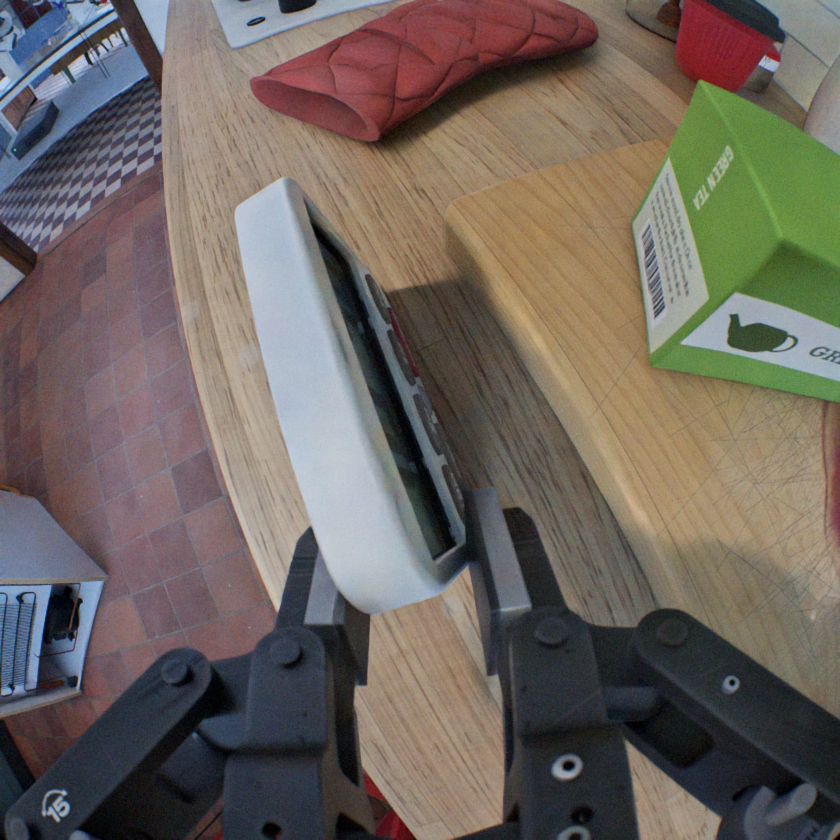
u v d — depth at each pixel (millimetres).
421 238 174
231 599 989
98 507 1069
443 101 202
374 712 126
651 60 222
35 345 1258
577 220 148
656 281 124
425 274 169
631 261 142
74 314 1274
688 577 112
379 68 175
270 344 78
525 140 190
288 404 74
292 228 82
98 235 1381
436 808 112
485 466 147
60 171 1618
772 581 108
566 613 59
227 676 56
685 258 102
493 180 182
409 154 189
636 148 160
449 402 154
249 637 961
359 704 127
